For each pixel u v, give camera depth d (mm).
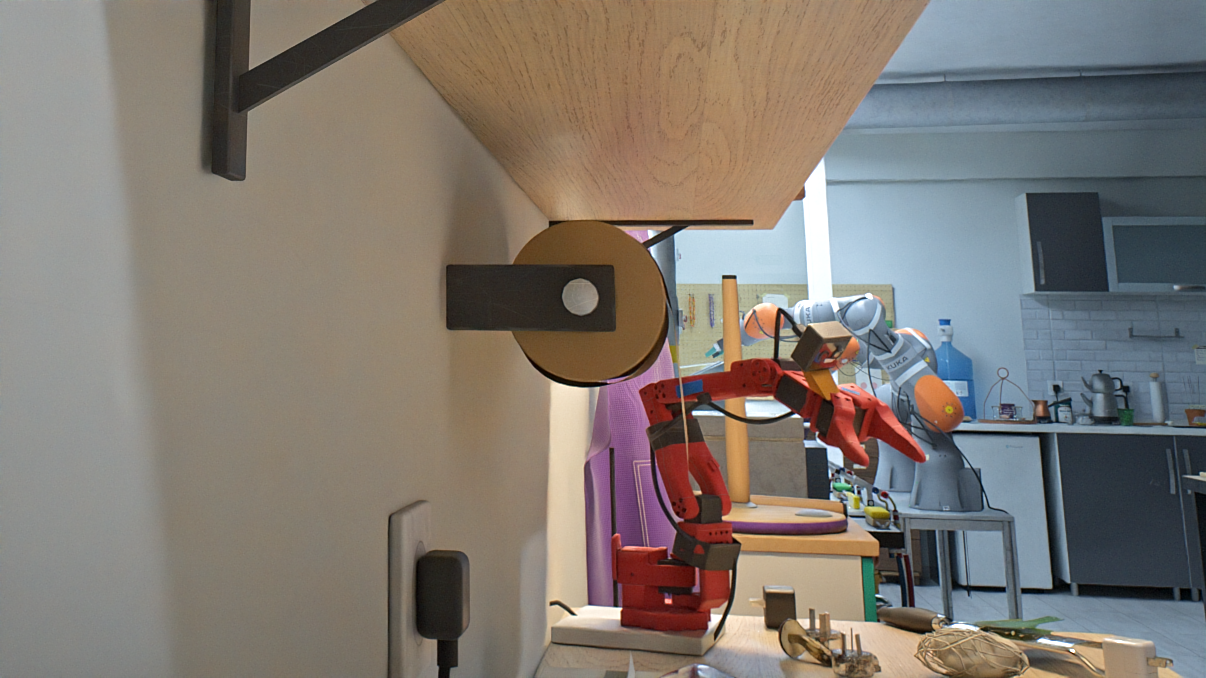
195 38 470
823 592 2525
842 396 1427
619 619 1588
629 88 913
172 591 429
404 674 730
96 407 378
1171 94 7144
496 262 1249
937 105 7385
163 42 439
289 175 579
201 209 469
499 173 1296
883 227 9402
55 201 358
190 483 449
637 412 2361
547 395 1690
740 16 723
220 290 486
